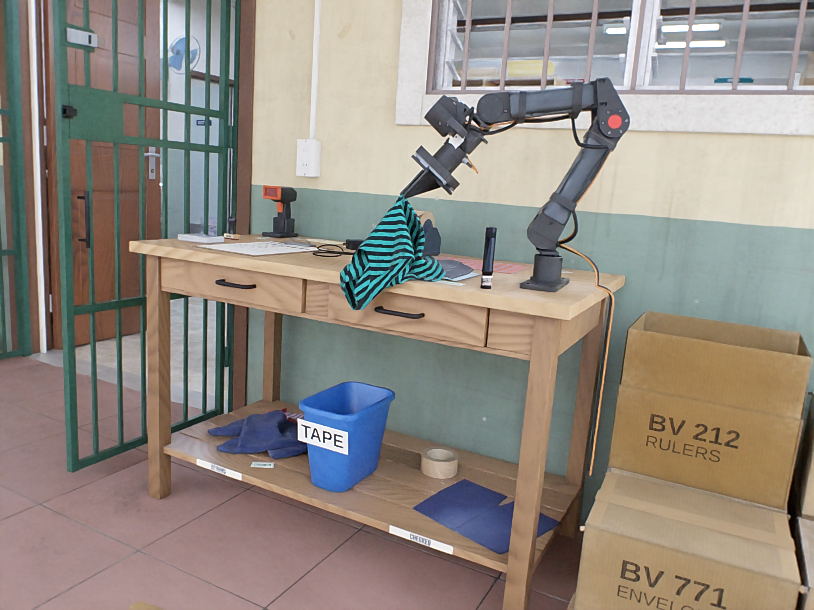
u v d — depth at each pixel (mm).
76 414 1902
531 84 4464
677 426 1396
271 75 2180
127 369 2994
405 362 2085
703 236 1624
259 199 2276
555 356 1252
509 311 1273
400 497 1622
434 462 1735
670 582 1161
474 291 1263
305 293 1507
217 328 2400
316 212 2169
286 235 2072
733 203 1582
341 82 2056
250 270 1555
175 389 2769
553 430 1880
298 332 2274
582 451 1740
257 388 2402
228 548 1626
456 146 1347
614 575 1205
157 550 1595
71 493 1839
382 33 1965
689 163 1616
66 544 1592
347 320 1442
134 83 3379
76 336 3282
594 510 1267
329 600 1453
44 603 1374
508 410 1939
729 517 1275
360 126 2045
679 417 1391
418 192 1394
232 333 2415
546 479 1780
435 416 2060
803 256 1527
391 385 2122
